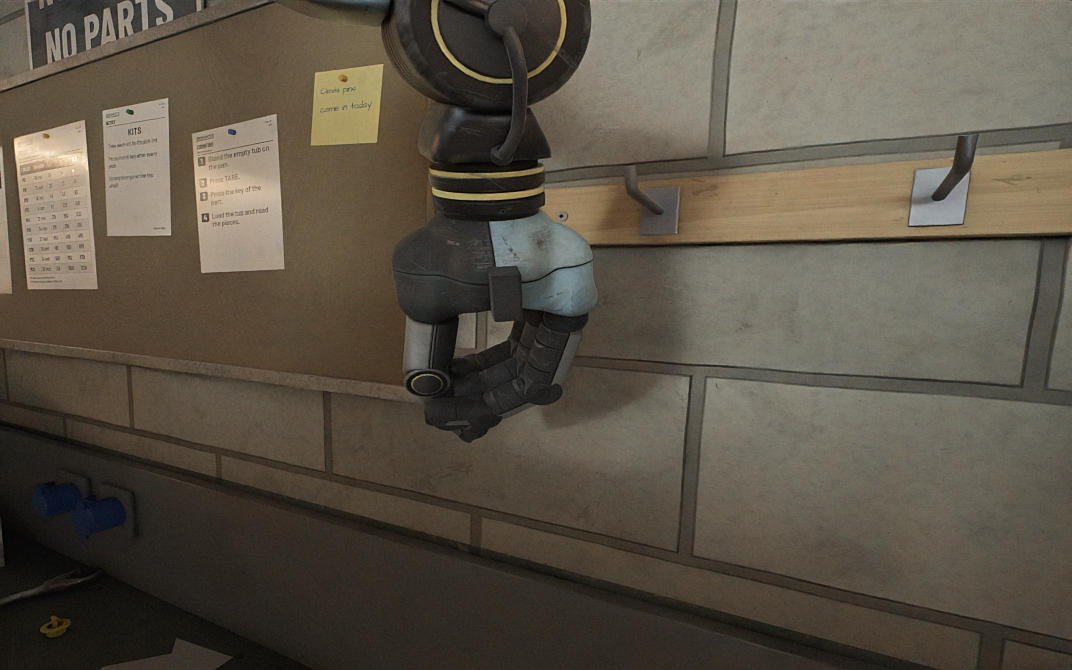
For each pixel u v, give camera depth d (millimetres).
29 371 971
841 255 388
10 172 897
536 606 510
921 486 380
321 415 644
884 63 366
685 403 448
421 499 587
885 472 389
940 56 352
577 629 493
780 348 412
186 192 692
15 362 993
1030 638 361
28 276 903
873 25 366
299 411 661
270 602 691
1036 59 331
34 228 878
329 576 636
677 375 449
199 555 753
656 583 475
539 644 513
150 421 811
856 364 390
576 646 495
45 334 898
